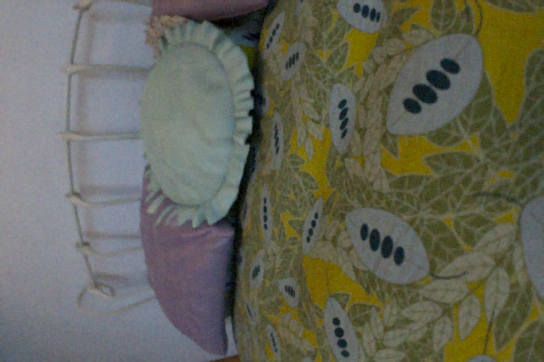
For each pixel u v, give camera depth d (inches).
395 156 5.43
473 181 3.59
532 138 2.34
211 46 14.20
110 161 28.67
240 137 13.60
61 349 33.74
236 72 13.38
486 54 2.88
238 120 14.43
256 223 14.73
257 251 14.51
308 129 9.09
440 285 4.10
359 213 6.62
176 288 20.46
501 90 2.80
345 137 7.67
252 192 15.32
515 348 2.11
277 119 11.92
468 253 3.60
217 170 15.97
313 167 9.09
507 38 2.31
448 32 3.55
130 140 29.02
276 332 11.91
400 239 5.21
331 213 8.17
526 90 2.28
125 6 21.02
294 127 9.97
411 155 4.98
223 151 15.21
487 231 3.26
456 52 3.52
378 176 5.98
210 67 14.31
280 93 11.66
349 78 7.20
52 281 29.16
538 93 2.05
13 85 16.74
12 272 24.02
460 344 3.34
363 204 6.49
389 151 5.63
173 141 15.88
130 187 31.45
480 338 2.94
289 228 10.80
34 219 24.84
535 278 2.15
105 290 35.14
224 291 20.25
